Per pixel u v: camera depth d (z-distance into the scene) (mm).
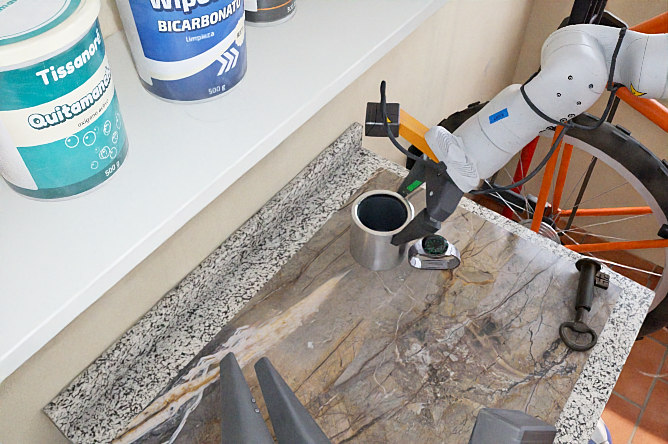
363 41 569
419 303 901
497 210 2246
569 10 1653
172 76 480
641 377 1815
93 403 790
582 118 1117
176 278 856
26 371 686
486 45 1527
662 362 1851
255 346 849
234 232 923
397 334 866
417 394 807
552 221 1362
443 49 1297
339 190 1052
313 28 582
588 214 1327
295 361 836
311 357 840
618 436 1696
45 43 339
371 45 565
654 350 1876
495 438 272
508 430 269
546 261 956
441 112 1475
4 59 333
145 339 824
